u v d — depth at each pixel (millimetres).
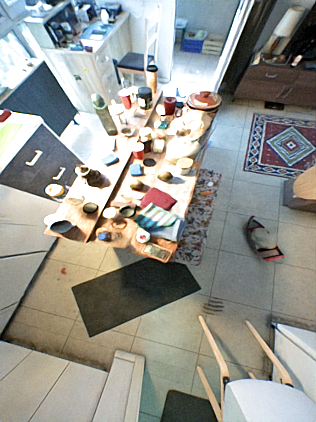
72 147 1905
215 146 1886
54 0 1301
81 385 958
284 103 1998
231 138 1928
